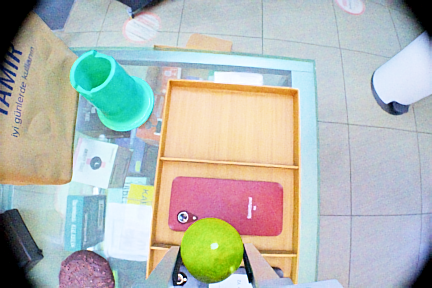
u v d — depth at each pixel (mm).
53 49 252
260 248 280
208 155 302
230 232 132
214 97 319
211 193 283
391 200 1246
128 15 1440
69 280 248
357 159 1289
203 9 1465
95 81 262
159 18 1438
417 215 1230
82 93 224
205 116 313
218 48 1213
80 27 1413
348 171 1273
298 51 1422
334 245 1185
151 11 1450
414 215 1230
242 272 264
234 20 1453
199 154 302
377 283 1143
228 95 320
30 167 211
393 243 1193
